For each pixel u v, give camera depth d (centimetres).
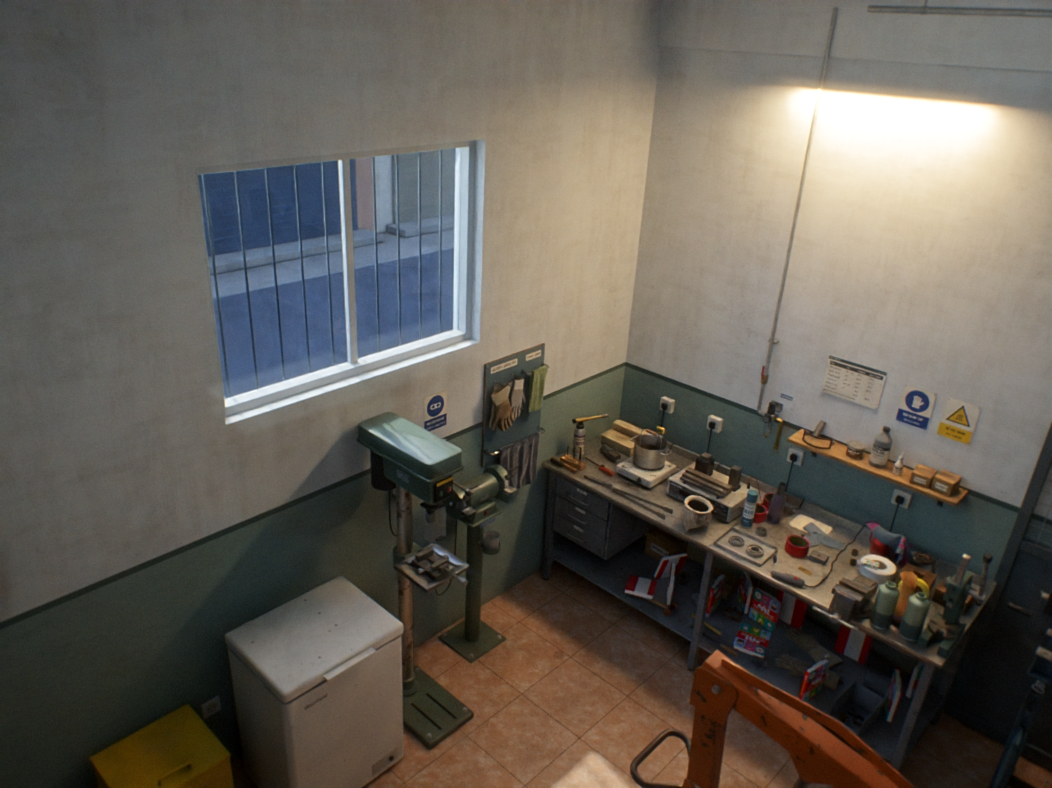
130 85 255.7
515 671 444.6
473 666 446.7
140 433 296.4
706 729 249.7
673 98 444.2
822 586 385.5
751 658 432.8
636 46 426.5
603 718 417.1
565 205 427.1
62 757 317.1
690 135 443.2
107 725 327.2
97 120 252.2
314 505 368.8
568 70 395.6
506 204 394.9
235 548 344.6
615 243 470.3
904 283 385.9
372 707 355.7
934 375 388.0
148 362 289.8
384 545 411.7
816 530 426.9
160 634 331.4
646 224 479.6
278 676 321.3
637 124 448.8
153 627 327.8
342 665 330.6
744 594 463.1
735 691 235.5
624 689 435.8
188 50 264.9
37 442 270.9
